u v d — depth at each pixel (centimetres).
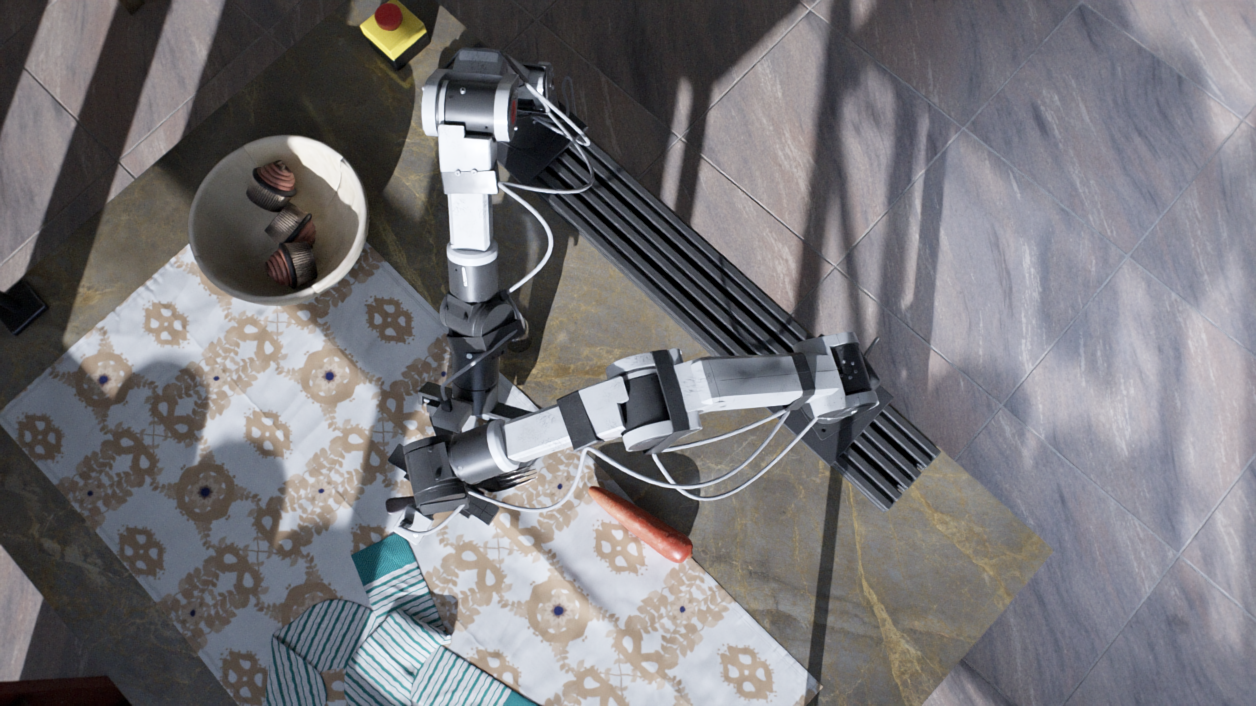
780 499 138.1
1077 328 218.0
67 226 228.9
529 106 137.8
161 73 239.0
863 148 230.3
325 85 156.4
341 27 159.2
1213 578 203.4
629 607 134.6
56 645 204.1
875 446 137.3
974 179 227.8
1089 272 221.4
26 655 203.6
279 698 131.5
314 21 241.9
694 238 145.2
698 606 134.4
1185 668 198.9
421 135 153.8
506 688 131.9
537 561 136.0
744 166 229.6
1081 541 205.9
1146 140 229.6
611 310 145.8
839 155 229.9
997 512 137.1
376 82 156.4
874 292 221.0
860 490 137.1
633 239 145.4
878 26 238.7
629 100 234.6
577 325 145.3
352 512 138.6
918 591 134.5
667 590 135.1
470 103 108.3
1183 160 228.1
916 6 240.0
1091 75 234.3
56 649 203.9
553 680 132.3
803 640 133.1
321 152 145.1
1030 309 219.3
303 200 150.1
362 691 132.1
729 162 229.9
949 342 217.7
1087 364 215.8
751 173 229.1
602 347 144.3
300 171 148.9
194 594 136.0
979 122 231.5
